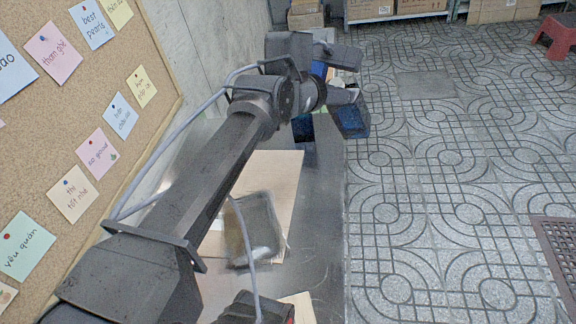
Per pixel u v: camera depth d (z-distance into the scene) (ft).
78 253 1.831
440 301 4.234
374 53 9.377
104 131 2.059
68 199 1.778
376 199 5.585
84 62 1.915
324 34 6.350
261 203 2.530
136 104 2.378
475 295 4.221
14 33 1.515
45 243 1.630
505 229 4.820
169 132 2.878
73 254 1.807
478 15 9.548
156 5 2.727
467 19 9.654
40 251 1.604
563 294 4.058
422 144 6.382
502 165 5.698
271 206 2.493
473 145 6.152
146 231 0.716
